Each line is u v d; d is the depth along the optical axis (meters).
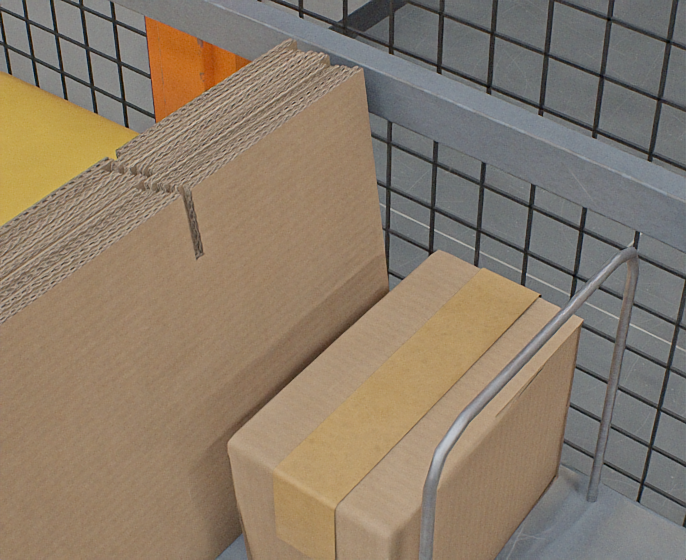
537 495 1.008
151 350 0.852
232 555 0.979
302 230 0.942
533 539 0.990
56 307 0.774
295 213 0.930
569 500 1.018
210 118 0.897
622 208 0.880
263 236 0.909
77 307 0.788
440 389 0.871
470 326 0.916
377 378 0.879
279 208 0.914
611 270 0.821
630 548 0.982
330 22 1.165
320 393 0.869
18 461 0.785
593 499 1.014
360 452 0.830
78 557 0.853
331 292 0.993
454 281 0.953
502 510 0.939
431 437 0.840
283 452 0.831
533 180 0.918
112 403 0.837
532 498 0.999
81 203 0.827
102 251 0.791
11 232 0.806
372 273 1.029
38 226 0.811
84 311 0.794
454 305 0.932
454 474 0.825
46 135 1.087
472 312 0.927
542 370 0.893
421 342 0.905
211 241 0.868
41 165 1.055
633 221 0.880
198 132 0.883
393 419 0.851
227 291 0.896
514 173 0.926
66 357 0.793
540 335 0.774
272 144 0.888
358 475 0.816
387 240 1.272
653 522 1.001
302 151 0.916
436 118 0.946
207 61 1.268
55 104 1.137
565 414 0.986
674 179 0.861
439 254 0.975
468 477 0.848
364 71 0.967
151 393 0.864
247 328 0.925
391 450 0.832
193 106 0.906
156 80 1.348
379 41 1.139
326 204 0.956
